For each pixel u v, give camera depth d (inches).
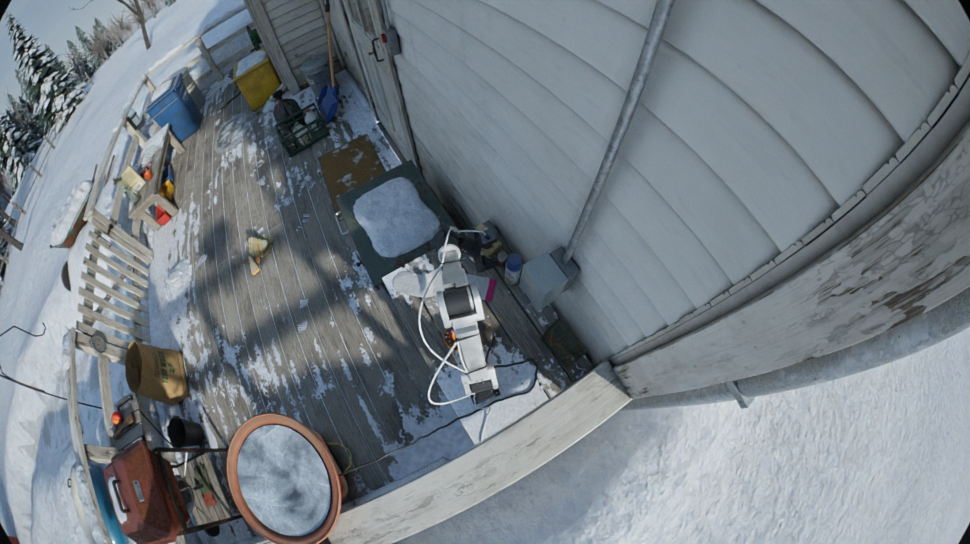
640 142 16.83
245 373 68.24
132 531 21.37
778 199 10.40
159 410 59.88
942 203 2.58
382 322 74.07
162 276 80.23
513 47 21.76
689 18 9.46
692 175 14.72
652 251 21.17
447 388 39.06
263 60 98.33
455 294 27.95
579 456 47.92
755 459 46.49
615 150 17.59
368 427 64.19
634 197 19.86
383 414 65.46
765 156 10.15
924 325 4.41
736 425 48.76
